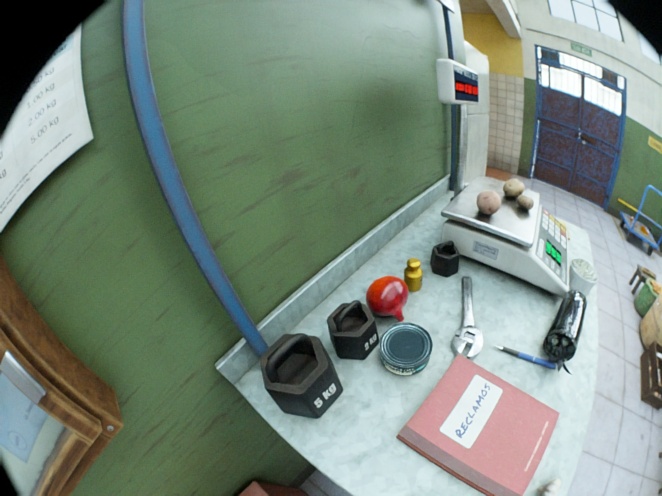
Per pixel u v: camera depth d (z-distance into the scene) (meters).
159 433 0.301
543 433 0.257
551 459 0.235
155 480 0.299
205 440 0.400
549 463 0.232
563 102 1.902
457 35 0.488
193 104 0.184
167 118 0.170
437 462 0.271
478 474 0.245
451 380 0.350
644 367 0.831
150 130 0.142
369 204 0.544
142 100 0.115
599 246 1.852
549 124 2.346
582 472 0.661
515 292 0.472
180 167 0.216
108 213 0.164
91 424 0.129
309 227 0.434
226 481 0.494
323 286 0.503
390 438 0.317
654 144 0.976
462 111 0.433
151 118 0.135
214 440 0.422
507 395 0.314
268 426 0.564
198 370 0.348
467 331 0.411
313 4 0.183
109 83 0.081
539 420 0.272
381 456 0.300
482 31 1.794
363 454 0.305
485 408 0.308
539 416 0.277
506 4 0.728
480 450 0.268
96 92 0.074
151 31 0.072
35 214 0.075
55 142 0.059
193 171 0.233
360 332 0.378
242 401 0.458
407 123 0.520
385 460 0.295
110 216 0.168
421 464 0.284
